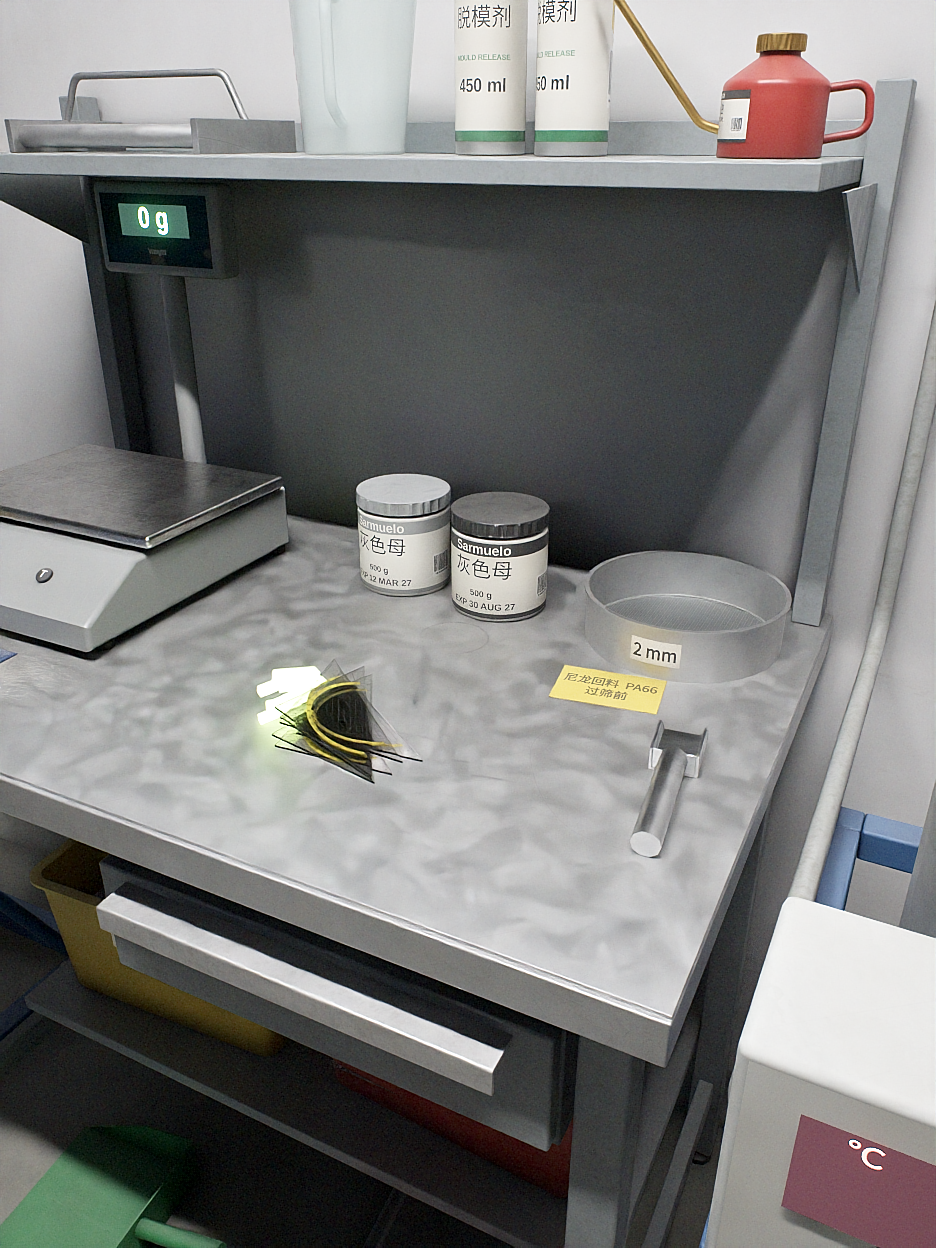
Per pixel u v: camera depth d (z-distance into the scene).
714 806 0.770
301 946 0.758
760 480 1.063
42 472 1.188
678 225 0.998
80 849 1.383
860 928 0.399
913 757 1.109
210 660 0.984
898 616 1.054
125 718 0.885
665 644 0.932
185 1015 1.319
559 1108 0.727
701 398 1.056
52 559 1.027
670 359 1.055
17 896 1.917
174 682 0.944
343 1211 1.355
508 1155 1.131
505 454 1.188
